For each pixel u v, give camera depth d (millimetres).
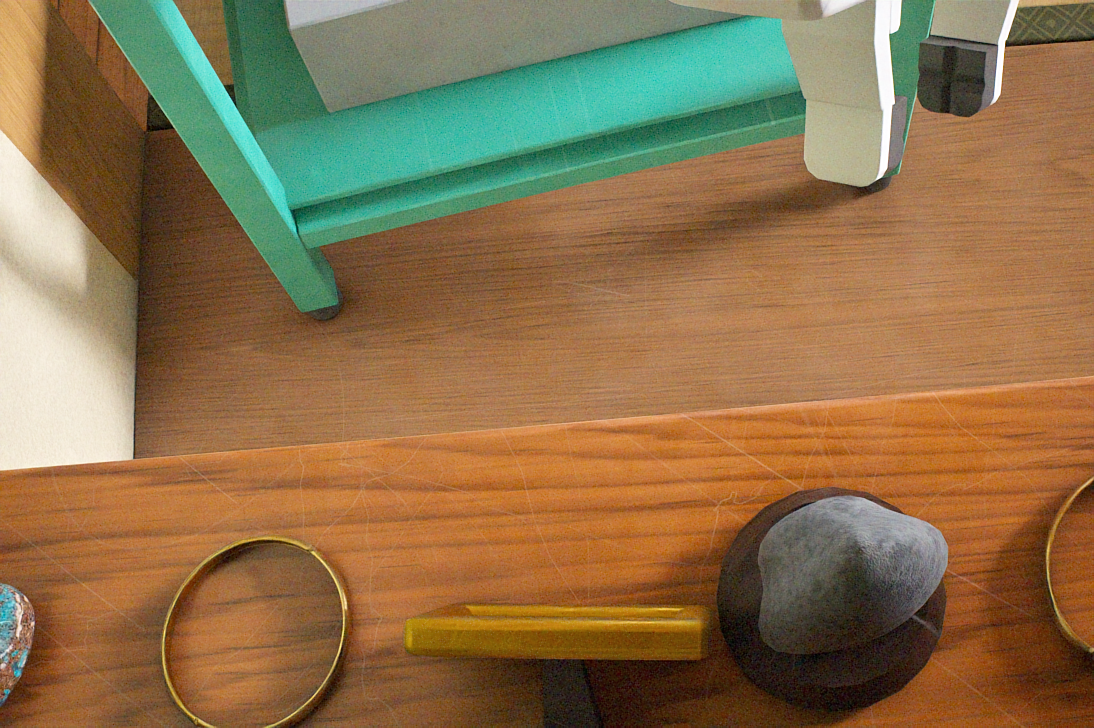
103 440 1006
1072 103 1071
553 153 950
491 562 478
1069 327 1021
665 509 477
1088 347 1015
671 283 1058
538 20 905
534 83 947
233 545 481
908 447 476
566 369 1047
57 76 969
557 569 475
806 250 1056
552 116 939
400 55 909
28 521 497
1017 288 1033
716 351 1040
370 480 490
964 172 1063
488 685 466
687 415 487
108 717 474
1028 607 457
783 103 946
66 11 1184
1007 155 1063
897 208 1059
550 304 1062
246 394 1064
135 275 1092
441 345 1061
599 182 1087
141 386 1074
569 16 908
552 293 1065
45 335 924
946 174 1063
